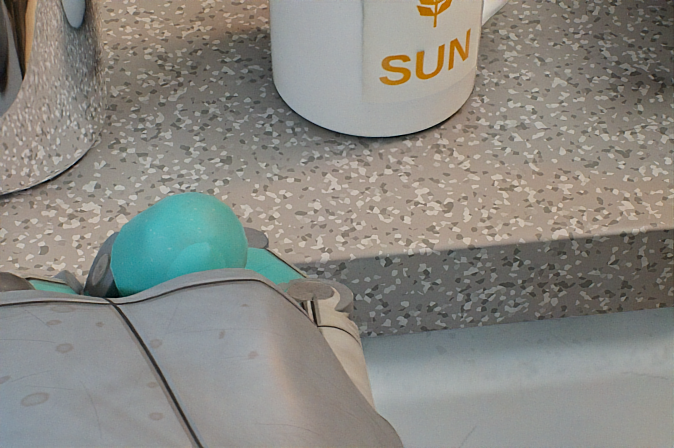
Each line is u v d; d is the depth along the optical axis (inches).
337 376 11.12
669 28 27.01
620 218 23.81
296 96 24.94
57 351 10.45
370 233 23.53
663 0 27.55
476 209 23.90
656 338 25.71
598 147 24.90
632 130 25.18
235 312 10.85
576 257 23.81
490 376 25.33
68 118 23.69
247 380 10.54
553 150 24.83
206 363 10.57
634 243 23.80
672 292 24.56
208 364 10.57
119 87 25.76
